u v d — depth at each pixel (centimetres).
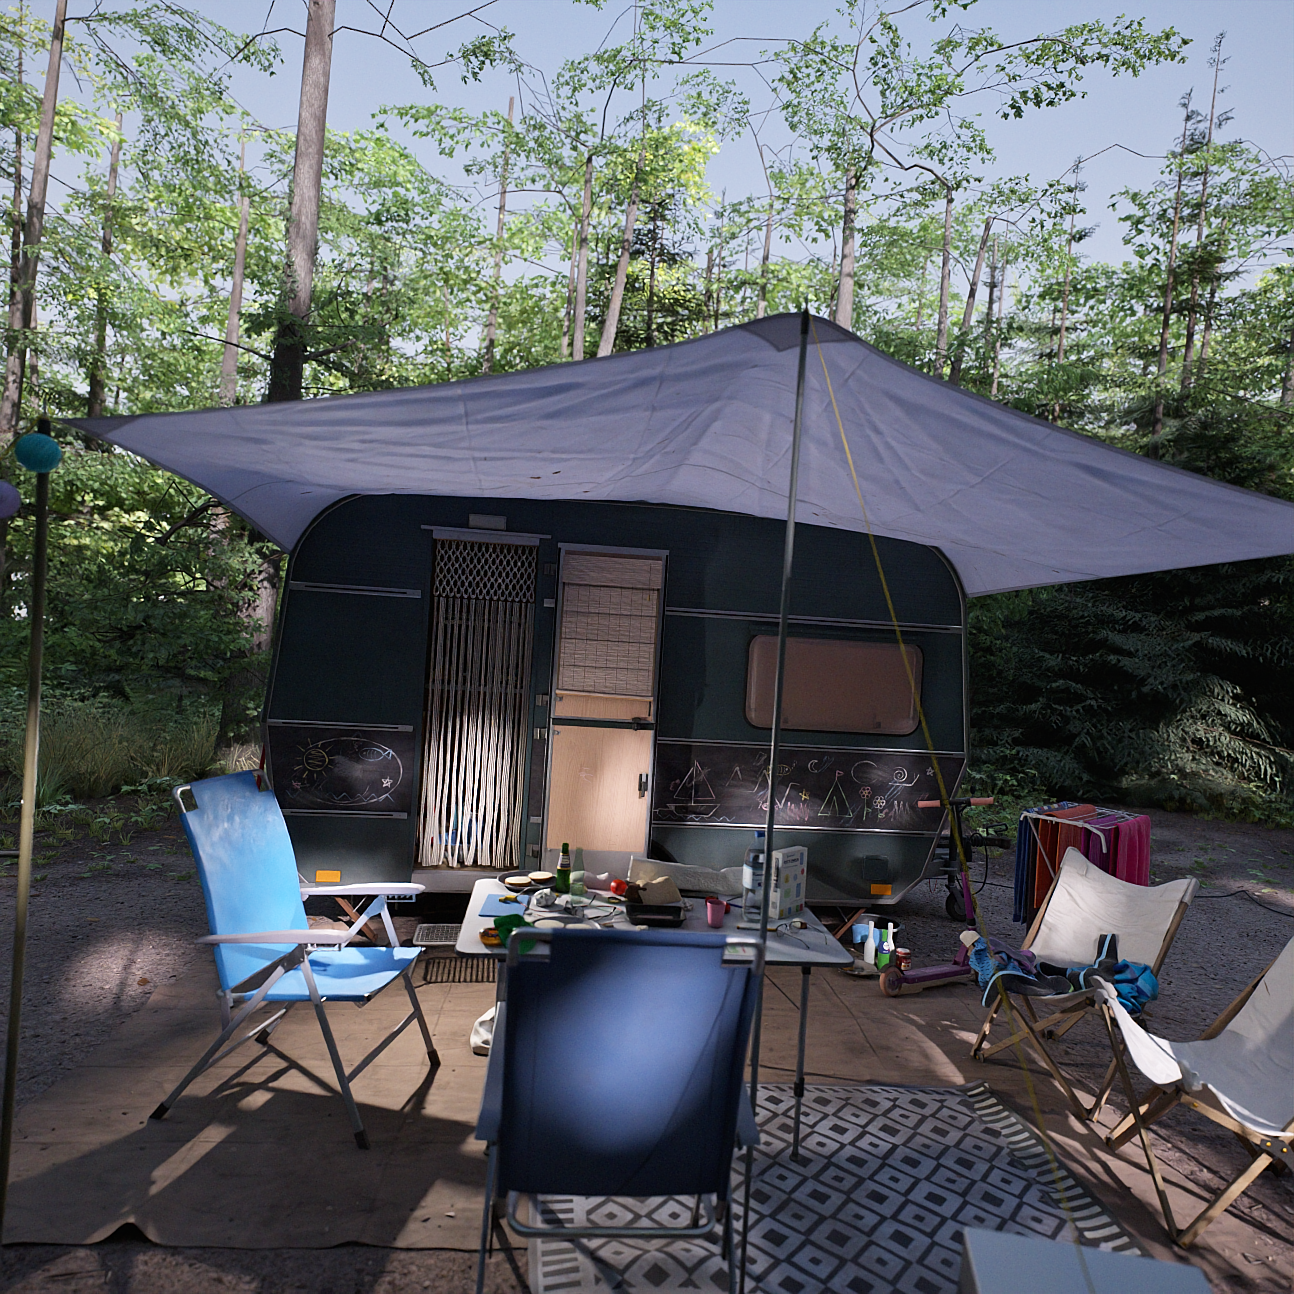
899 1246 259.4
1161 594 1184.1
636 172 1335.1
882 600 486.9
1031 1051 393.6
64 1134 291.5
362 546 451.1
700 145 1996.9
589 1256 244.2
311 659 448.9
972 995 453.1
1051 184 990.3
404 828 456.1
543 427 267.0
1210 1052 314.4
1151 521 282.7
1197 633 1126.0
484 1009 398.0
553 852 459.6
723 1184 203.8
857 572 484.9
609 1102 193.0
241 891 325.5
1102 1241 269.0
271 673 445.8
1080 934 390.2
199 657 839.7
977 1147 313.3
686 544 472.5
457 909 529.9
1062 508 288.3
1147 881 479.3
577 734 459.9
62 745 834.8
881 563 486.5
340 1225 253.6
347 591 450.0
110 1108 307.2
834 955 295.5
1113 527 295.2
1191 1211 288.6
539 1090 193.5
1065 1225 275.1
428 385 229.6
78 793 787.4
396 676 454.4
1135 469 257.0
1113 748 1111.8
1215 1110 267.2
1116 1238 269.2
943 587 491.3
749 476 348.7
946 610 491.7
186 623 899.2
